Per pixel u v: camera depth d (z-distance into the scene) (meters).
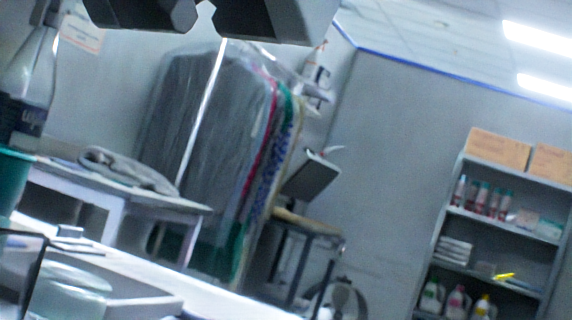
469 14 9.464
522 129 8.406
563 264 8.228
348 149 8.713
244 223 5.479
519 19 8.983
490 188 8.419
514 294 8.293
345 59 8.568
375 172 8.644
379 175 8.634
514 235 8.339
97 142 4.968
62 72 4.471
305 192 7.789
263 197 5.561
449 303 8.146
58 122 4.567
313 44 0.161
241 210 5.373
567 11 8.145
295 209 8.515
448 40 11.034
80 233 1.225
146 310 0.842
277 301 7.716
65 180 4.010
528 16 8.762
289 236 8.178
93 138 4.918
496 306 8.316
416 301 8.464
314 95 7.842
